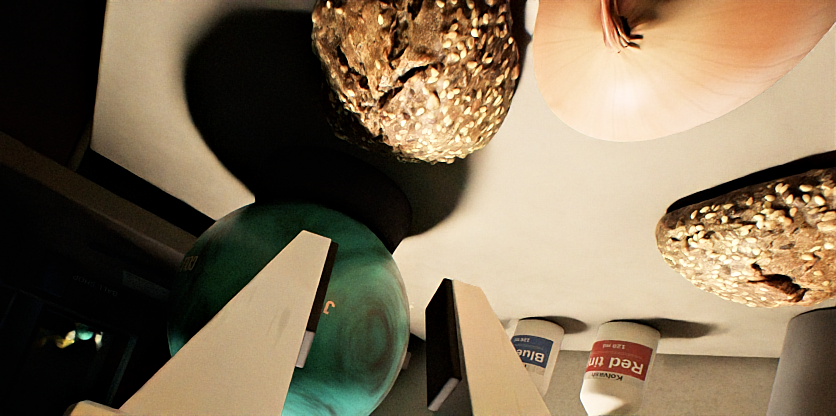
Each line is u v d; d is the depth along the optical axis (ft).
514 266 1.294
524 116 0.779
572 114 0.478
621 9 0.367
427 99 0.661
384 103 0.688
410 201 1.164
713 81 0.385
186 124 1.198
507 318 1.692
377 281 0.993
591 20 0.397
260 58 0.872
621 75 0.405
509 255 1.245
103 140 1.475
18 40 1.649
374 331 0.978
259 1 0.749
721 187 0.773
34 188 1.739
